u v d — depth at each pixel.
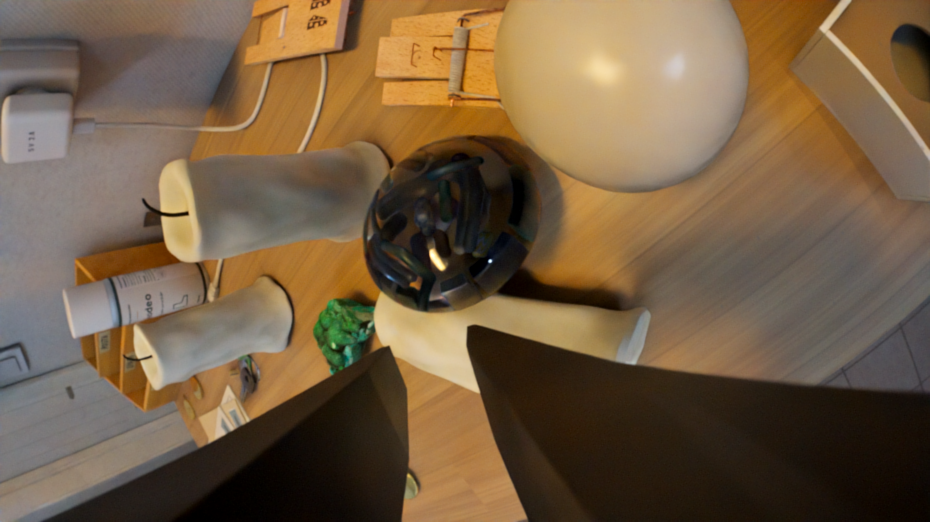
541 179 0.179
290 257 0.277
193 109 0.305
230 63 0.286
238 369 0.348
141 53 0.219
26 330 0.307
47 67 0.139
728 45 0.056
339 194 0.192
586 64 0.062
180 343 0.210
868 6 0.074
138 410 0.960
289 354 0.302
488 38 0.171
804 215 0.126
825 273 0.124
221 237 0.141
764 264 0.138
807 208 0.125
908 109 0.076
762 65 0.123
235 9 0.250
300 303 0.281
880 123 0.083
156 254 0.372
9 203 0.201
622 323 0.133
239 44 0.277
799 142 0.122
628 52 0.058
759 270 0.139
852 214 0.115
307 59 0.238
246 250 0.159
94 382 0.700
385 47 0.188
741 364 0.148
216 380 0.395
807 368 0.132
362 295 0.247
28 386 0.352
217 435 0.422
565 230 0.178
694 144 0.066
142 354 0.212
